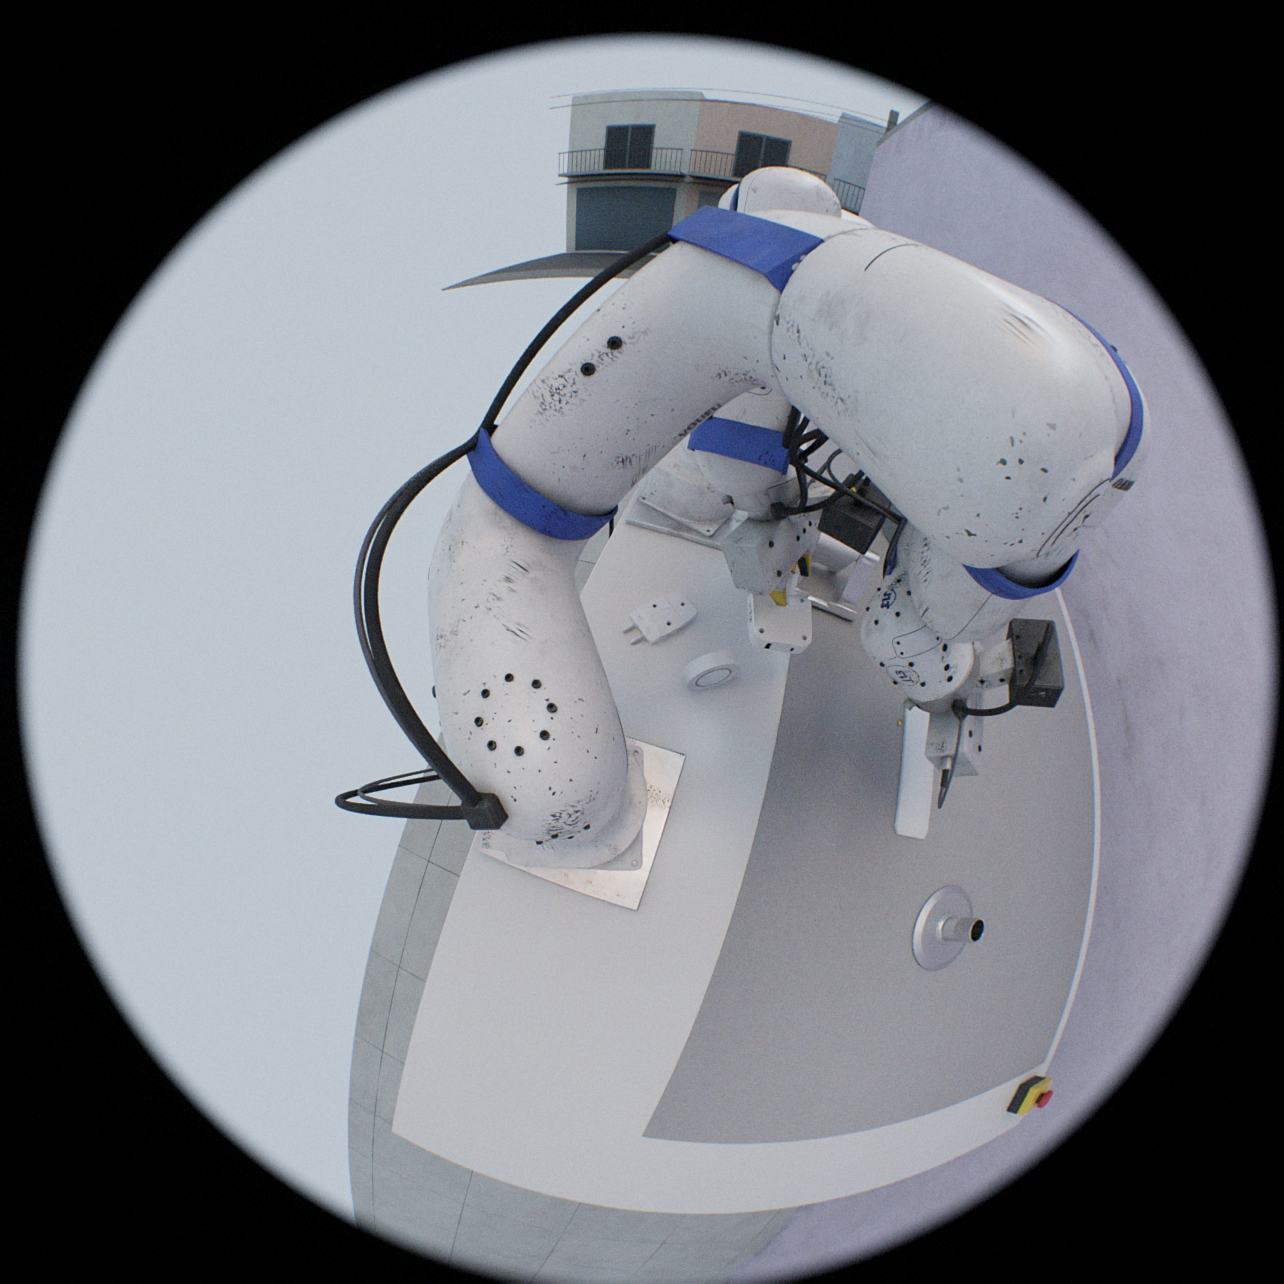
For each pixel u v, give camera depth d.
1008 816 0.403
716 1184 0.163
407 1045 0.678
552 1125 0.214
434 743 0.117
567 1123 0.218
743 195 0.130
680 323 0.106
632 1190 0.157
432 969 0.296
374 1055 0.621
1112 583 0.521
